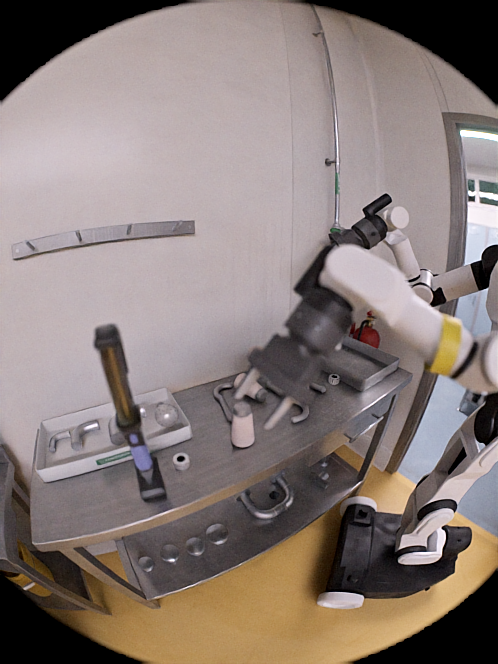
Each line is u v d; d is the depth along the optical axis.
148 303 0.712
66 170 0.459
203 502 0.447
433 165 0.797
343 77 0.741
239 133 0.660
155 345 0.766
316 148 0.822
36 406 0.600
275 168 0.771
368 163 0.996
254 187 0.759
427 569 0.606
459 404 1.923
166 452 0.555
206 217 0.716
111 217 0.575
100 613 0.477
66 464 0.431
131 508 0.402
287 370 0.358
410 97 0.698
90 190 0.517
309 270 0.392
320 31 0.515
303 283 0.389
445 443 1.518
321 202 0.924
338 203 0.890
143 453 0.425
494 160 1.443
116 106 0.447
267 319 0.971
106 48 0.303
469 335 0.261
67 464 0.432
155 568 0.695
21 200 0.419
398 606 0.548
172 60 0.441
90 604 0.455
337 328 0.341
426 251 0.982
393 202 1.051
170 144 0.576
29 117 0.314
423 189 0.891
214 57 0.492
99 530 0.341
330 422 0.651
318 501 1.019
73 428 0.593
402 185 0.975
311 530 1.086
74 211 0.515
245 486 0.500
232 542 0.841
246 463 0.531
